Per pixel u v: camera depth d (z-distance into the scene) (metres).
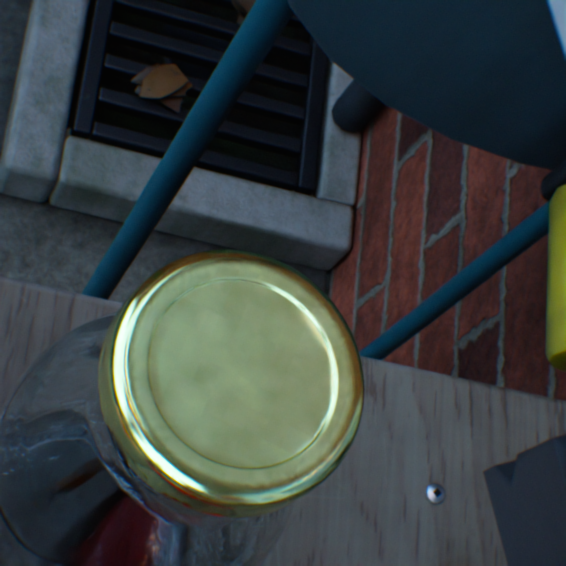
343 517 0.386
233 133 1.355
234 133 1.355
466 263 1.092
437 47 0.479
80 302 0.381
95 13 1.348
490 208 1.072
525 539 0.095
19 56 1.371
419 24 0.468
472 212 1.103
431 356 1.118
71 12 1.337
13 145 1.269
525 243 0.850
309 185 1.364
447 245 1.137
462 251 1.105
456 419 0.409
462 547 0.395
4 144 1.310
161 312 0.235
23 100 1.288
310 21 0.472
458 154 1.157
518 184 1.033
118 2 1.363
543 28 0.463
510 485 0.096
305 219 1.347
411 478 0.397
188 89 1.344
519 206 1.023
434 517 0.395
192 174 1.321
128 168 1.300
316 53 1.421
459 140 0.536
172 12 1.378
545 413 0.420
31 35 1.317
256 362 0.239
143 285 0.237
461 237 1.113
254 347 0.239
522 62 0.483
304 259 1.380
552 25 0.461
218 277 0.241
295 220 1.343
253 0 1.396
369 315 1.276
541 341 0.943
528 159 0.544
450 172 1.165
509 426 0.414
